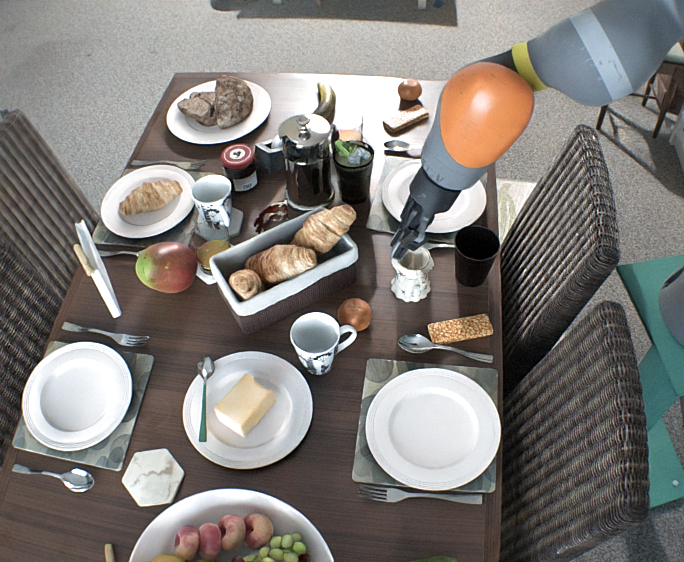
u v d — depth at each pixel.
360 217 1.400
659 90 2.896
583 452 1.024
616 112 2.853
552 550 1.008
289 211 1.414
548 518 1.065
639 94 2.711
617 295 2.198
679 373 1.165
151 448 1.075
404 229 1.042
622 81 0.780
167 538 0.948
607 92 0.798
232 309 1.214
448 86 0.886
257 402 1.073
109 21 3.472
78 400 1.118
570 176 1.365
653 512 1.706
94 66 3.161
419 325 1.229
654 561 1.612
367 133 1.572
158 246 1.208
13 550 0.943
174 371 1.171
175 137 1.582
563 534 0.984
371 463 1.056
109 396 1.124
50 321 1.297
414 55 3.114
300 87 1.698
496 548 0.963
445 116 0.888
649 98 2.712
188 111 1.581
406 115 1.593
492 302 1.259
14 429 1.151
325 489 1.033
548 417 1.187
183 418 1.091
